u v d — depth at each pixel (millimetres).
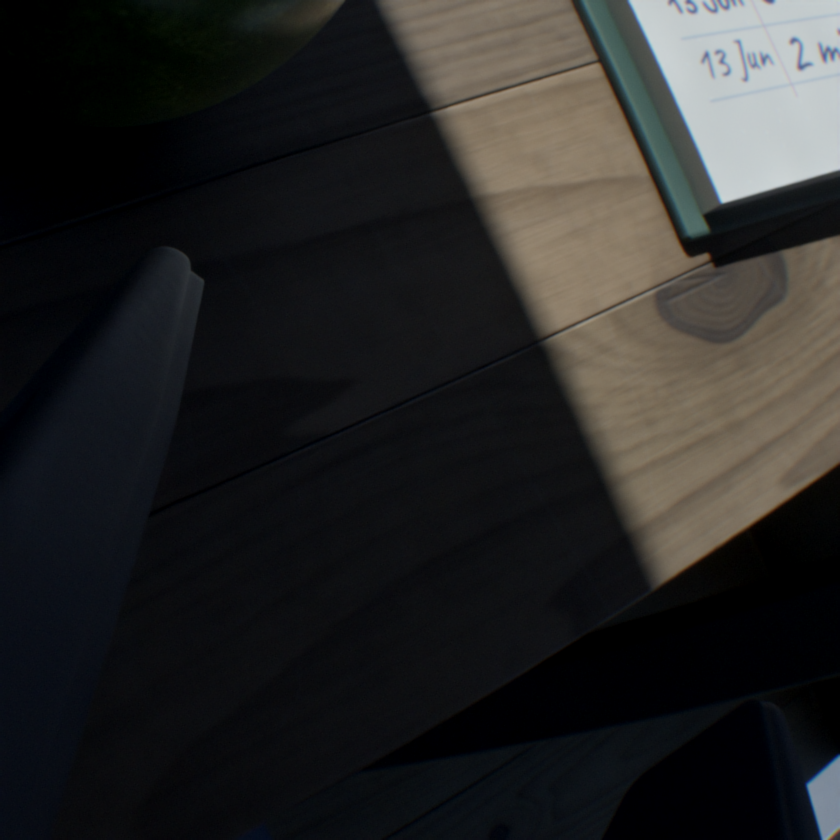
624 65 284
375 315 245
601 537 249
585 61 285
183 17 182
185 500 222
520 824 1244
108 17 181
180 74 192
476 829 1226
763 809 84
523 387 253
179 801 206
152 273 75
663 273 275
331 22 262
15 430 63
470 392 248
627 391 262
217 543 221
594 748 1298
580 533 248
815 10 306
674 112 280
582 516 249
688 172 280
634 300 270
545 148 273
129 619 212
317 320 241
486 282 257
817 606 466
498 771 1252
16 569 54
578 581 245
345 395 238
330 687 221
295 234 244
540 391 254
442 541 237
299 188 248
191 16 182
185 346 73
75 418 63
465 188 262
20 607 53
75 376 65
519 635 237
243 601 220
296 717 217
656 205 280
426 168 260
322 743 218
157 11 180
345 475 234
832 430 281
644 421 261
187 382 228
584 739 1296
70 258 227
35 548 56
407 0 271
